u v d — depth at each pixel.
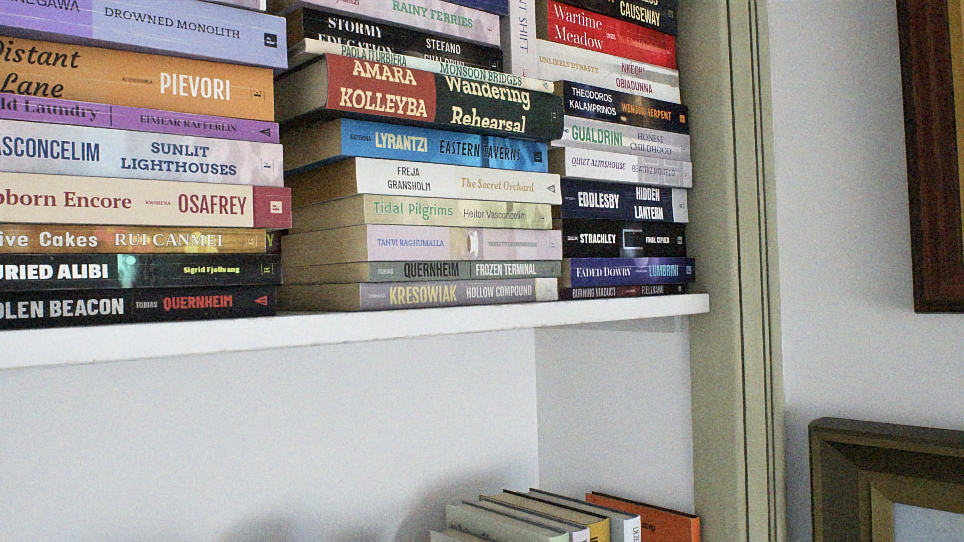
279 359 0.839
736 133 0.852
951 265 0.756
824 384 0.881
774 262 0.870
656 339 0.920
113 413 0.730
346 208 0.617
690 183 0.863
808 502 0.896
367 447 0.904
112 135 0.486
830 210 0.874
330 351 0.878
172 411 0.765
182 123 0.517
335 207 0.631
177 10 0.513
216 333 0.508
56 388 0.700
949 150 0.754
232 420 0.803
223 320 0.512
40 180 0.456
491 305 0.659
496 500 0.888
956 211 0.752
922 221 0.765
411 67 0.610
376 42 0.621
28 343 0.437
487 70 0.658
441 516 0.967
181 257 0.510
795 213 0.906
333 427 0.877
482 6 0.684
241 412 0.810
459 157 0.662
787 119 0.912
